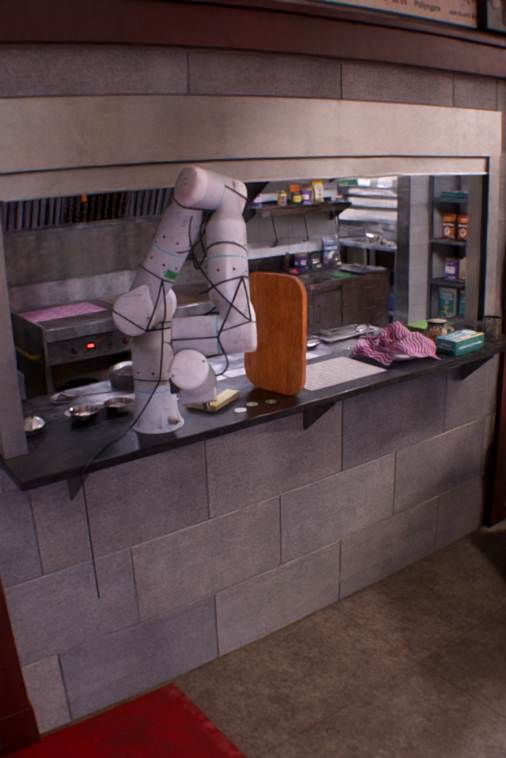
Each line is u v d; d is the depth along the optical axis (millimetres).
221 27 2020
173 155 2054
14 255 4701
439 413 3110
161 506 2342
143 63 1958
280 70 2237
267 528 2646
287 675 2546
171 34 1933
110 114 1909
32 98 1769
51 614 2176
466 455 3309
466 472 3341
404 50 2466
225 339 1791
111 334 4426
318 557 2851
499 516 3553
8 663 2082
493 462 3436
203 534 2472
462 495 3366
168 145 2037
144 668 2448
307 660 2626
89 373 5255
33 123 1788
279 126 2249
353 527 2937
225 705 2398
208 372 1775
